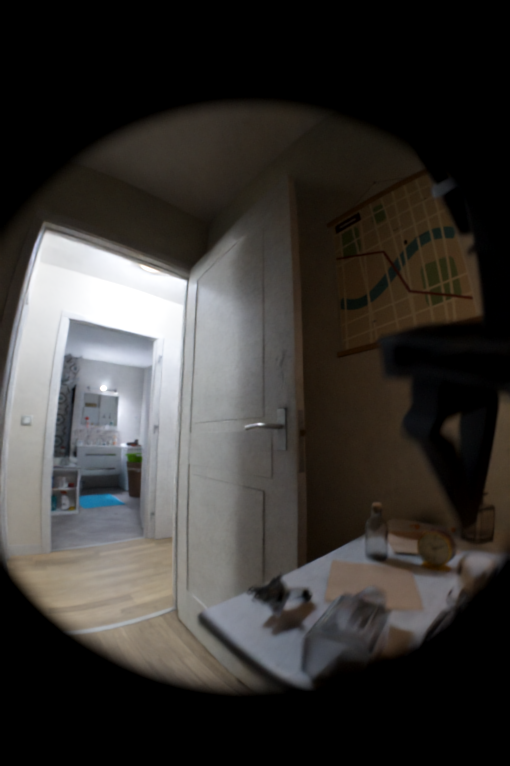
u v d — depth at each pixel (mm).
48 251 1968
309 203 1082
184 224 1673
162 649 1025
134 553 2086
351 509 805
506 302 82
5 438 1753
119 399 5336
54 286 2163
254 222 1101
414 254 728
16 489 1822
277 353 898
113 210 1364
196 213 1713
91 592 1437
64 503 3082
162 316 2838
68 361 4789
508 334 85
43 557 1796
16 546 1730
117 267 2274
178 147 1228
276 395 879
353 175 916
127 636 1084
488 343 81
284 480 811
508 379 85
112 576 1672
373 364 806
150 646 1036
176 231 1627
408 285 738
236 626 276
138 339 4056
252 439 954
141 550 2158
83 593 1410
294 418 806
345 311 898
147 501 2515
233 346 1124
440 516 615
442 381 118
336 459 867
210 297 1346
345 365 880
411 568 398
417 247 722
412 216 735
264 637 257
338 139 980
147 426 2927
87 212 1267
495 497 529
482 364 116
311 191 1079
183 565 1277
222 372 1172
